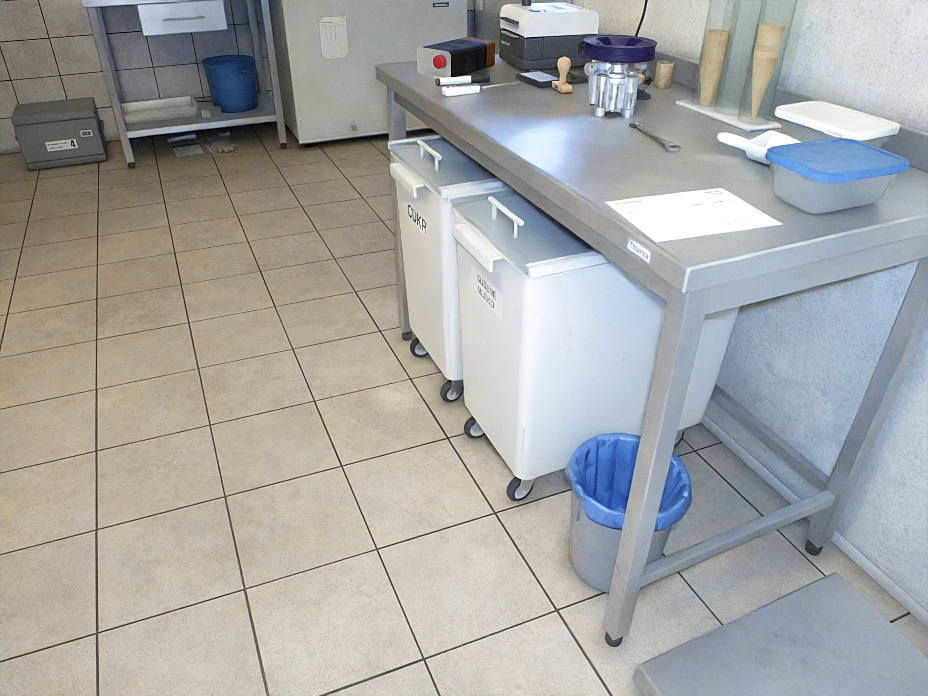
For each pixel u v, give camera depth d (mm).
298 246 2907
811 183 1126
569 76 1733
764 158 1177
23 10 3591
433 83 1668
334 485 1752
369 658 1358
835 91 1347
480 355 1646
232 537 1609
